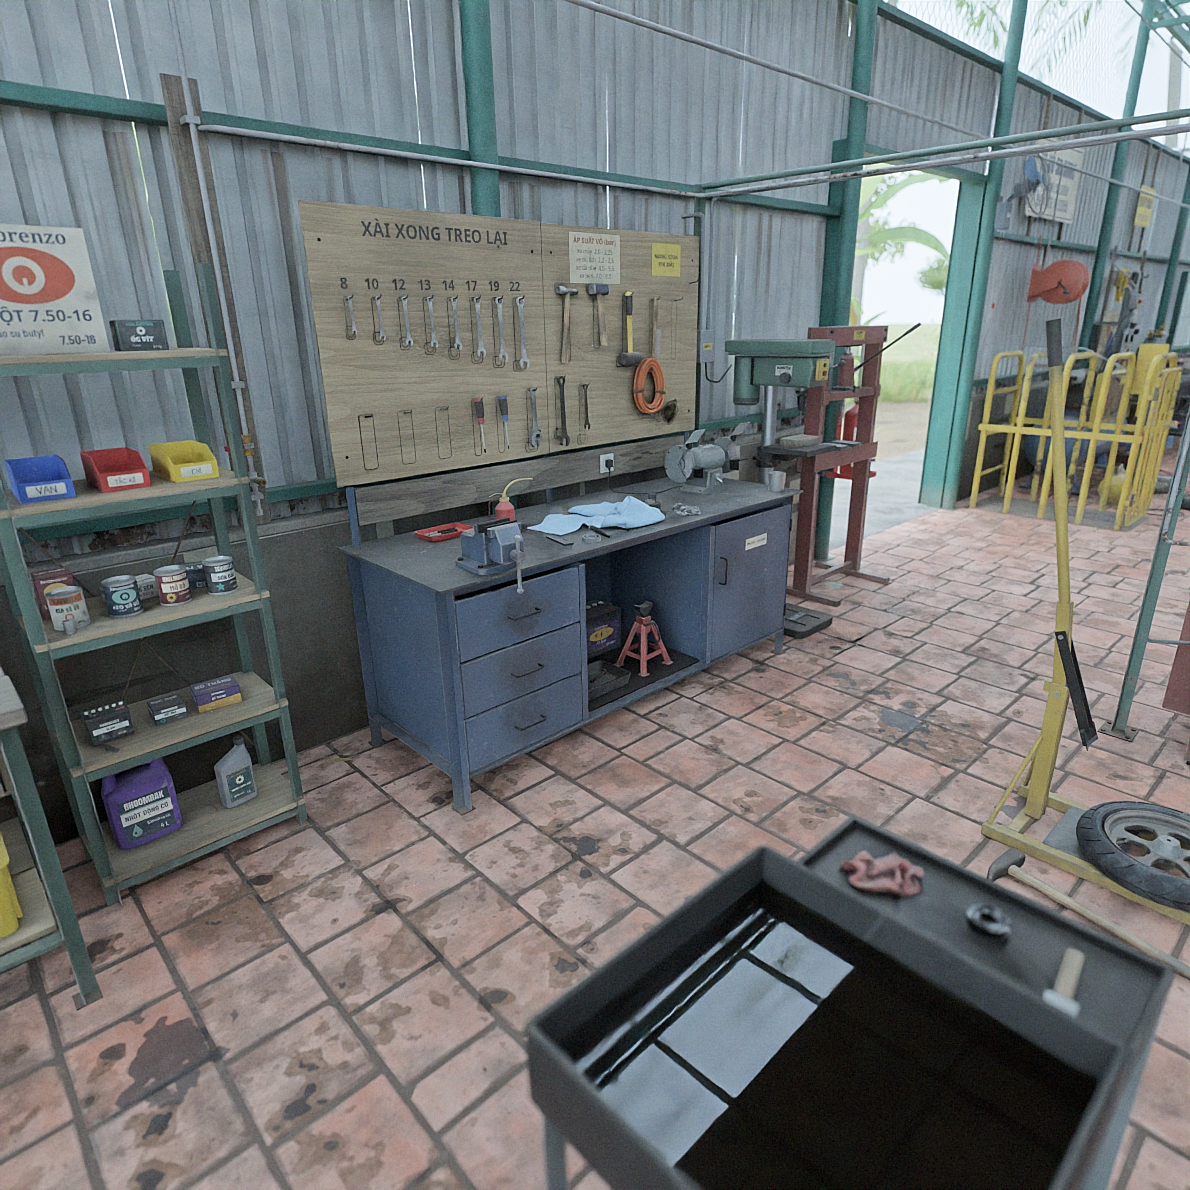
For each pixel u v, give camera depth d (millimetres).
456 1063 1795
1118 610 4432
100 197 2314
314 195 2741
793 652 3961
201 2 2364
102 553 2496
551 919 2223
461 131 3052
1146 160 8416
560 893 2323
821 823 2621
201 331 2583
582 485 3830
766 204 4275
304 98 2644
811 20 4279
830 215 4771
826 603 4598
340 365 2682
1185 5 7994
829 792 2789
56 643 2028
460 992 1986
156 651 2654
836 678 3667
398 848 2537
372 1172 1567
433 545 2880
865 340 4436
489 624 2577
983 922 1208
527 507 3443
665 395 3757
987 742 3099
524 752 2889
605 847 2522
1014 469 6484
